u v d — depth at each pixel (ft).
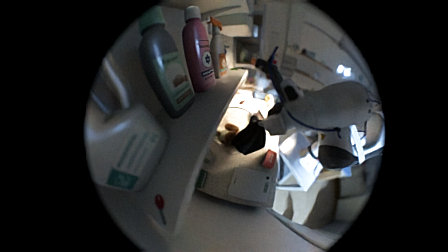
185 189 0.265
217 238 0.239
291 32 1.351
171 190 0.251
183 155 0.361
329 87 0.207
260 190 1.096
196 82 0.627
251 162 1.453
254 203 1.010
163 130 0.365
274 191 1.099
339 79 1.658
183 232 0.191
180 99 0.455
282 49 2.435
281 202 2.739
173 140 0.414
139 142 0.200
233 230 0.369
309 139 4.797
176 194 0.245
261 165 1.370
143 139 0.221
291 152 1.822
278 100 5.098
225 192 1.143
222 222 0.471
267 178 1.200
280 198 2.879
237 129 1.629
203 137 0.425
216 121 0.491
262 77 4.299
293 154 1.783
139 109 0.192
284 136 5.059
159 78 0.261
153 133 0.280
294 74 3.324
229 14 0.434
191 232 0.222
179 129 0.462
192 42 0.330
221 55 0.736
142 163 0.213
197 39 0.329
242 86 3.538
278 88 0.459
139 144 0.201
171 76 0.317
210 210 0.663
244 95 2.837
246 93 2.934
